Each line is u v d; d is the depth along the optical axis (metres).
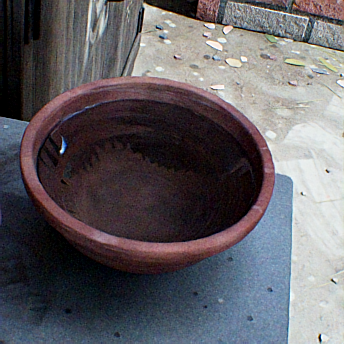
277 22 1.946
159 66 1.774
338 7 1.883
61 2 0.738
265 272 0.499
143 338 0.442
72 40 0.849
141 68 1.755
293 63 1.878
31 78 0.681
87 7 0.900
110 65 1.259
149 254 0.388
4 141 0.561
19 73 0.643
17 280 0.459
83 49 0.941
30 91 0.689
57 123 0.475
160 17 1.962
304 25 1.938
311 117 1.709
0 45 0.624
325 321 1.245
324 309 1.266
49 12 0.693
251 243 0.518
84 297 0.459
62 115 0.479
